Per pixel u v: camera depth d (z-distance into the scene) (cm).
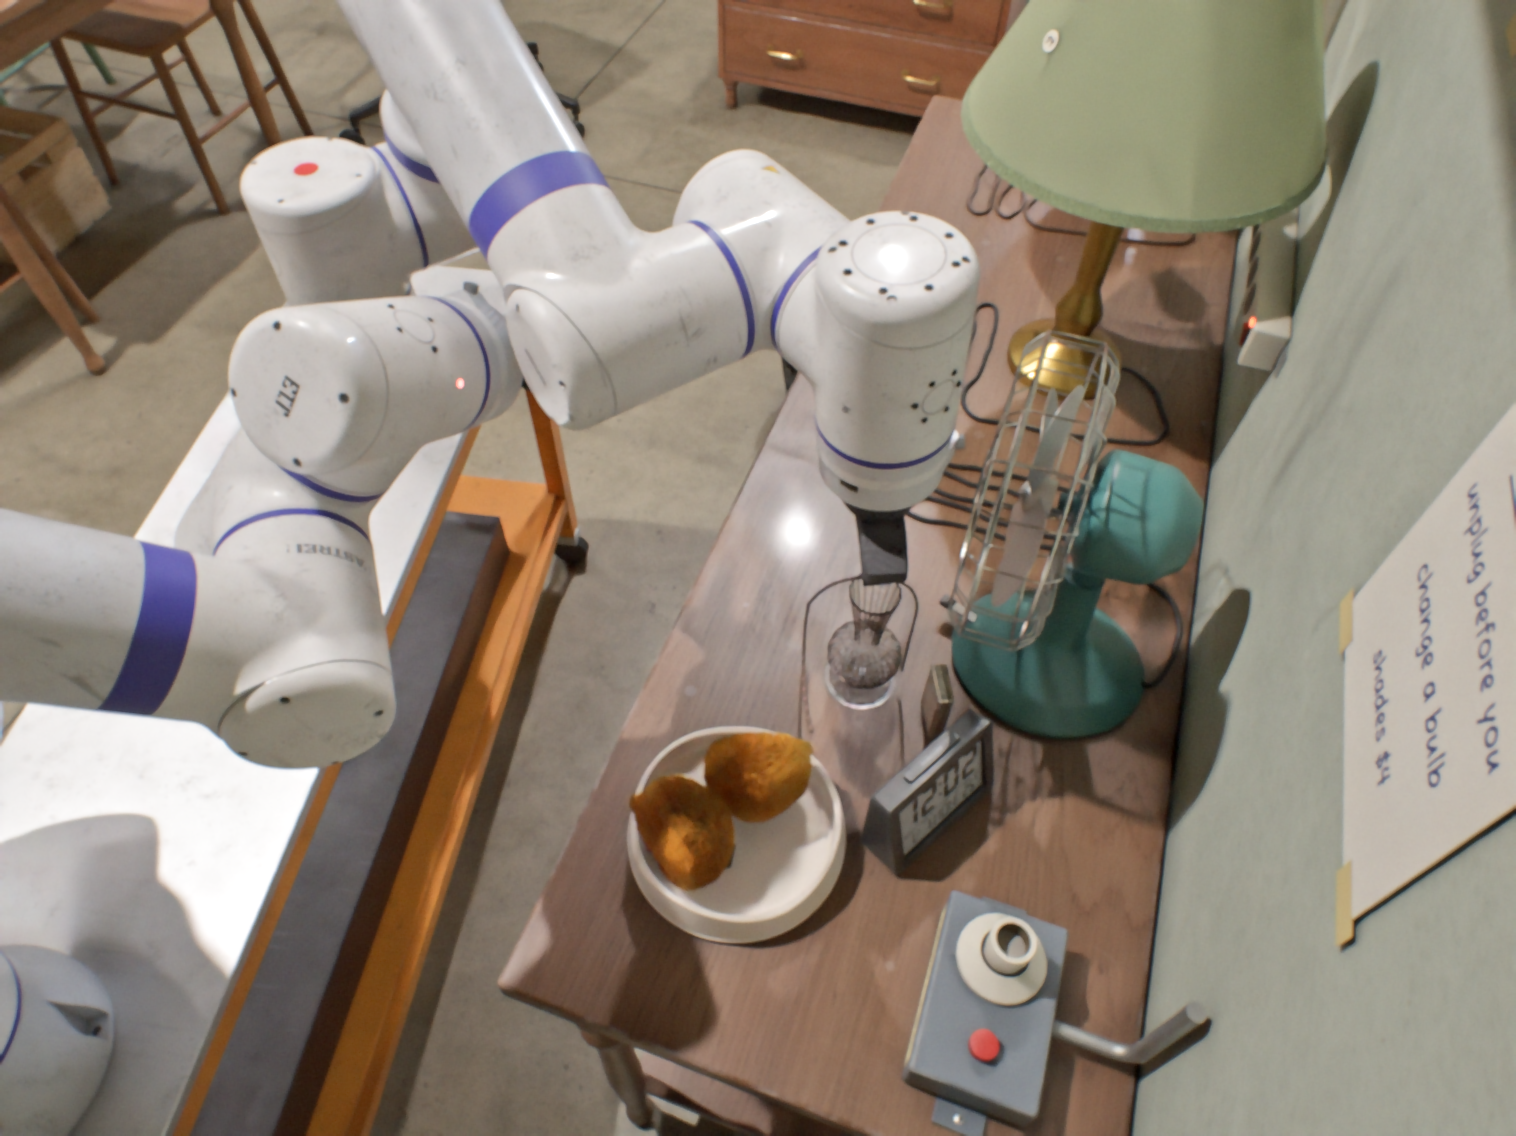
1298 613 77.2
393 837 143.4
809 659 105.6
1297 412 93.4
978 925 83.4
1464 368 60.7
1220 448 121.7
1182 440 125.2
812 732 100.5
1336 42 123.5
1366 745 57.9
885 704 102.4
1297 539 82.6
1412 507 62.3
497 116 65.3
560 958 87.1
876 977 86.4
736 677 104.2
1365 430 74.4
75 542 53.1
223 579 57.9
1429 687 52.6
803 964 87.0
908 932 88.8
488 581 171.9
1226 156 93.5
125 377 240.9
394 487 129.1
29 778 104.6
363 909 135.9
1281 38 90.0
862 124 311.9
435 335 66.3
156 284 262.0
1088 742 100.1
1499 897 42.4
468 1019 155.5
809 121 312.6
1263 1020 62.1
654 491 220.7
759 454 123.2
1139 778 97.8
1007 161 101.2
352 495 68.0
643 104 317.8
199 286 261.6
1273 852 68.3
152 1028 90.3
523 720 186.7
